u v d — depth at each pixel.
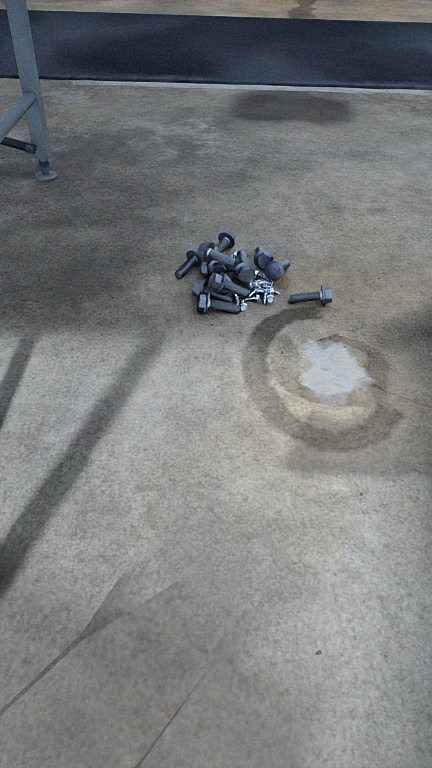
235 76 1.554
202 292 0.716
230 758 0.344
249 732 0.355
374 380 0.615
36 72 0.905
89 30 1.978
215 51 1.782
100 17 2.174
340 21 2.254
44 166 0.990
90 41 1.842
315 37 1.996
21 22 0.847
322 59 1.739
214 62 1.670
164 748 0.347
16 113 0.832
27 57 0.878
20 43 0.865
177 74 1.552
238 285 0.716
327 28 2.132
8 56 1.655
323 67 1.661
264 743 0.351
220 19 2.213
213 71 1.589
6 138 0.946
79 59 1.652
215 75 1.556
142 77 1.518
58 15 2.181
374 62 1.728
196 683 0.376
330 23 2.214
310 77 1.568
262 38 1.956
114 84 1.485
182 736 0.353
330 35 2.031
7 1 0.830
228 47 1.832
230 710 0.364
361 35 2.047
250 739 0.352
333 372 0.622
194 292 0.716
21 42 0.865
